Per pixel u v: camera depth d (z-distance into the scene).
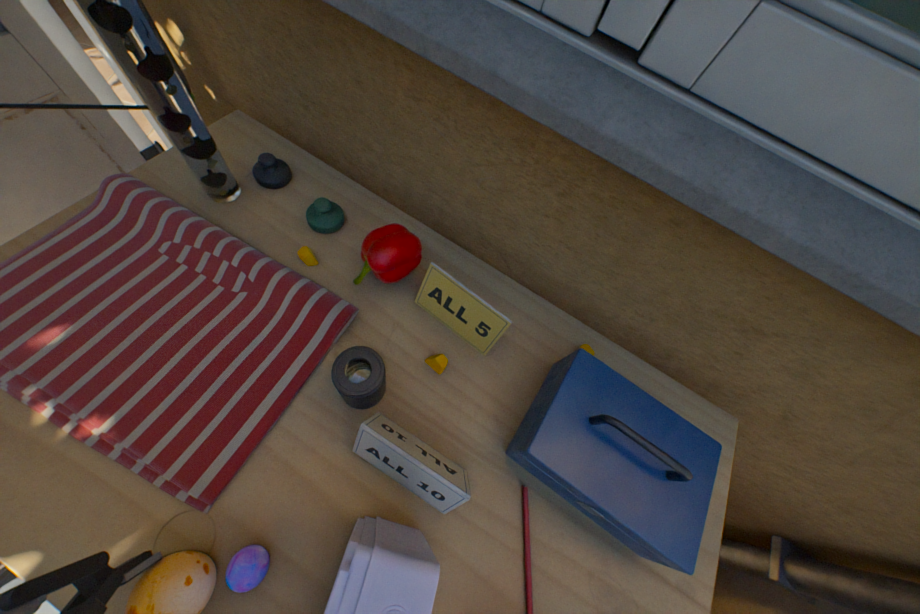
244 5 0.437
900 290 0.251
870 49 0.217
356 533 0.273
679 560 0.327
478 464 0.403
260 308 0.430
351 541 0.246
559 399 0.377
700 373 0.498
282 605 0.320
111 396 0.362
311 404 0.400
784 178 0.267
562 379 0.392
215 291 0.432
